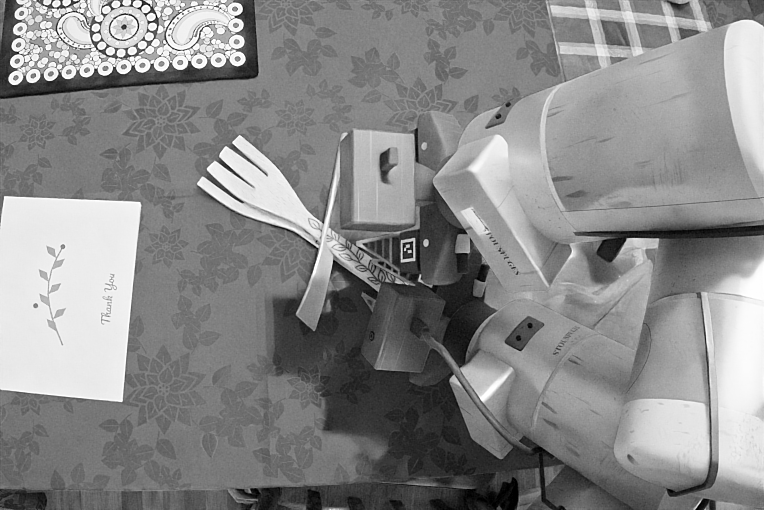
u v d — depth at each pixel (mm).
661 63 254
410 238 472
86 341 628
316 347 628
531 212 336
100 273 640
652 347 298
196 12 690
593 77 298
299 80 679
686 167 245
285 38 688
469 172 327
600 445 365
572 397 387
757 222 273
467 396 432
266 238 648
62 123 671
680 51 247
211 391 621
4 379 621
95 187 658
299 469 607
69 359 625
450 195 352
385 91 676
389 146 404
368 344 495
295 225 641
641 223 289
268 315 634
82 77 676
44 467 607
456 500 891
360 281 640
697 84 232
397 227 410
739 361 254
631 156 267
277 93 676
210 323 633
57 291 637
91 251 643
